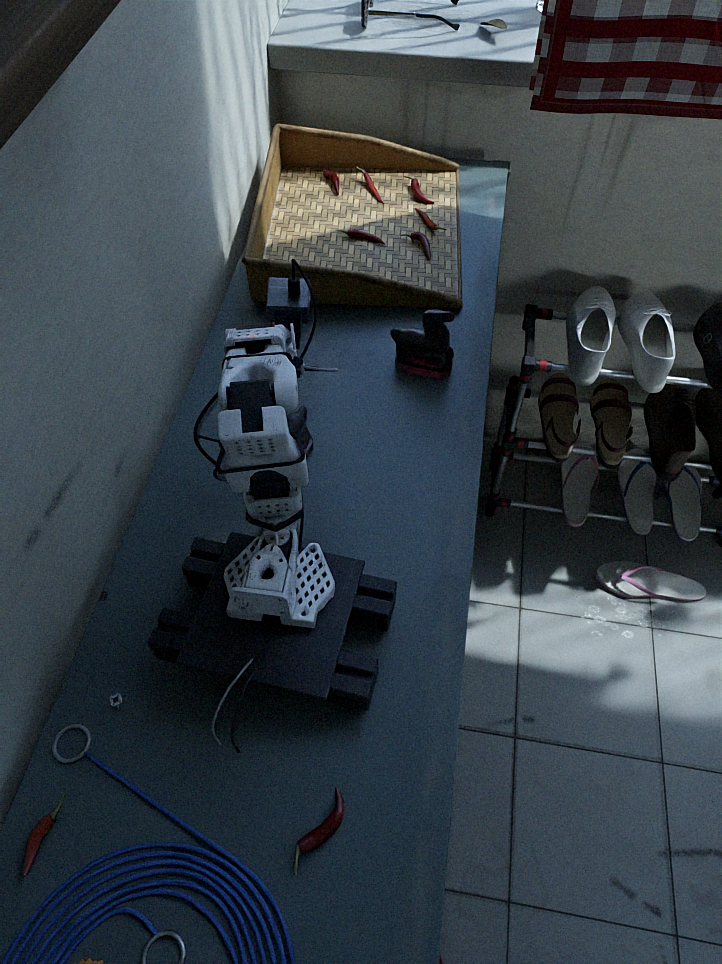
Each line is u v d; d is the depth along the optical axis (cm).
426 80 116.3
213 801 64.2
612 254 142.0
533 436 190.8
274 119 125.5
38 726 71.9
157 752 66.7
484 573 171.9
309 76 123.6
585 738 149.5
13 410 60.7
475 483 83.9
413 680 70.3
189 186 91.9
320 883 60.4
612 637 162.3
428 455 86.3
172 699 69.5
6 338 58.6
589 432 185.9
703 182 127.5
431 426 89.0
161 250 85.9
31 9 27.1
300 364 68.0
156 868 61.2
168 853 61.5
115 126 71.6
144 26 75.1
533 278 149.7
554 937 129.7
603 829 139.7
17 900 60.1
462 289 103.7
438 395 91.9
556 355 166.0
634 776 145.2
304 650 67.1
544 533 178.2
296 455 57.0
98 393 75.0
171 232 88.1
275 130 114.8
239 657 66.8
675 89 96.0
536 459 183.4
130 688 70.2
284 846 62.1
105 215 71.8
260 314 101.1
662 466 148.1
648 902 132.7
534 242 142.7
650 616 165.1
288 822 63.1
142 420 86.7
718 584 169.7
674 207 132.1
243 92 107.8
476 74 114.1
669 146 123.3
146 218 80.9
